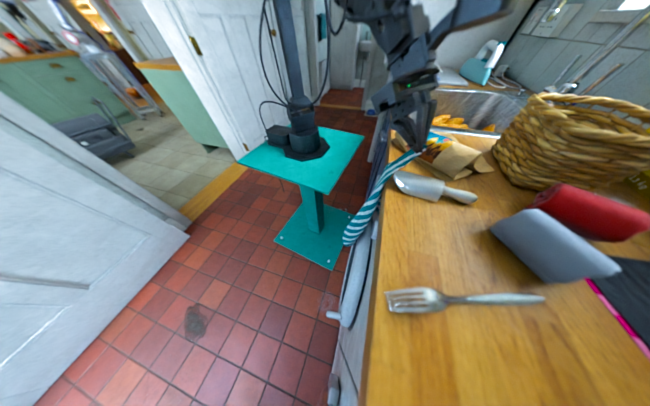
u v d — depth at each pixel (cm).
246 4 122.1
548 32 62.7
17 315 61.6
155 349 80.6
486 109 69.6
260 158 60.3
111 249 82.9
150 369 76.0
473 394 13.4
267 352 79.1
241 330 84.9
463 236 23.1
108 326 87.1
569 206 21.3
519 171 28.2
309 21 221.6
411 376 14.1
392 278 19.5
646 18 34.8
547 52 64.2
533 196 28.0
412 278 19.5
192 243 119.4
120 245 85.9
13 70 176.4
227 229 126.8
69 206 67.8
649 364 14.4
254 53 141.0
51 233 65.0
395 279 19.4
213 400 69.3
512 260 20.7
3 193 54.5
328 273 103.4
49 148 66.1
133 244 91.2
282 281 100.7
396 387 13.7
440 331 16.1
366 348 17.0
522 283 18.9
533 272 19.7
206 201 146.8
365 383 14.6
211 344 81.4
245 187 158.8
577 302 17.6
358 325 37.6
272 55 159.4
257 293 96.4
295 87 47.2
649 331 15.6
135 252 92.0
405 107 22.1
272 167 56.4
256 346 80.7
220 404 68.6
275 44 158.6
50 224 64.4
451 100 71.9
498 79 78.4
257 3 129.7
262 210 139.1
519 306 17.4
